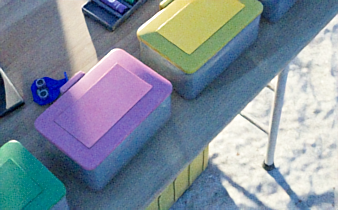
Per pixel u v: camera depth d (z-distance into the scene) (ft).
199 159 5.686
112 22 3.883
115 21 3.887
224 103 3.538
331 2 3.937
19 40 3.842
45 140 3.438
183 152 3.370
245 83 3.610
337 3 3.931
